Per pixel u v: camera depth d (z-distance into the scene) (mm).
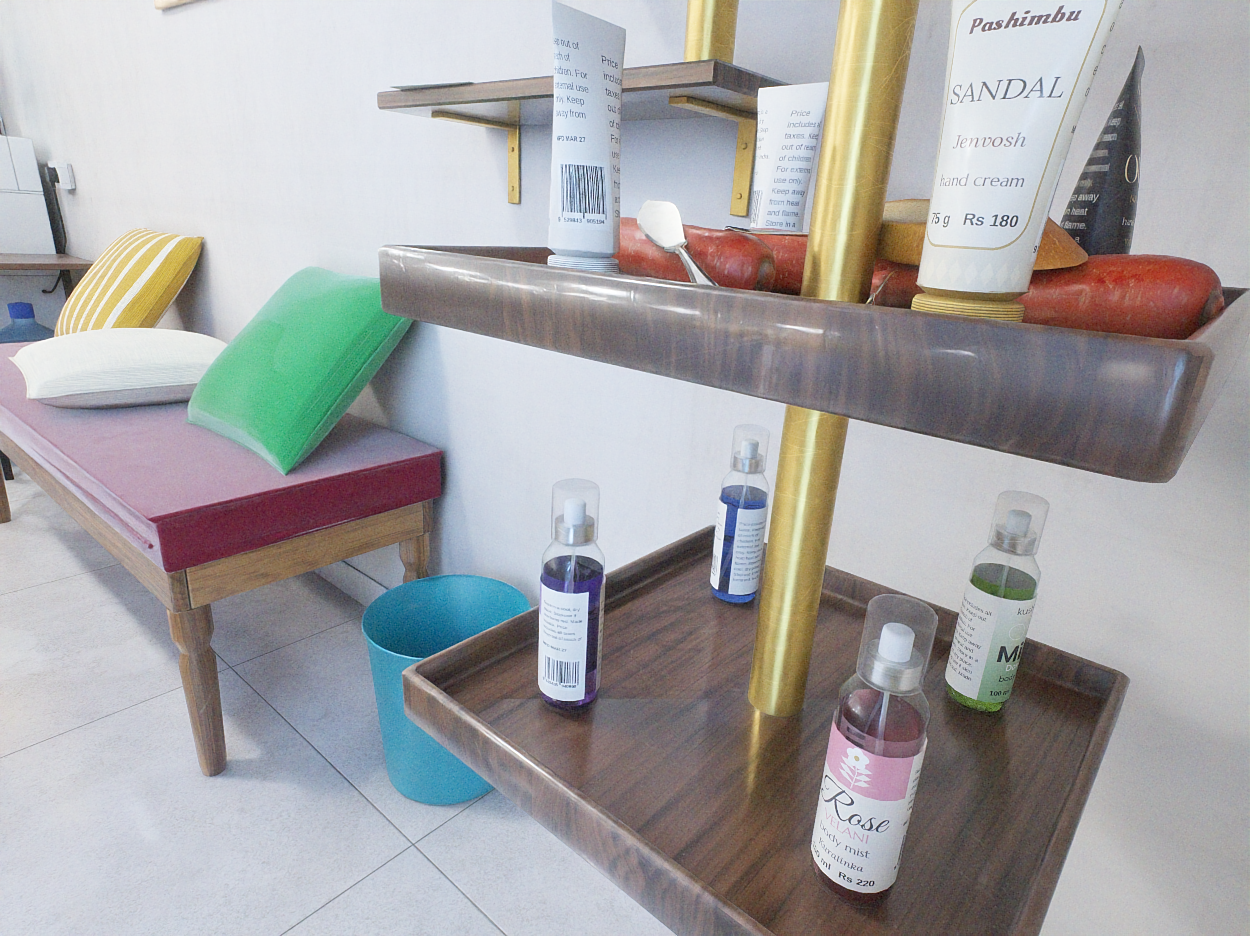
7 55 2415
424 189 1173
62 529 1908
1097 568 662
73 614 1538
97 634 1474
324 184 1362
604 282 272
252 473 1114
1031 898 321
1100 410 178
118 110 1922
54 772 1128
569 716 449
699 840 366
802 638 444
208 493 1031
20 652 1407
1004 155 232
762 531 571
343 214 1343
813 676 504
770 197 489
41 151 2420
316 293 1240
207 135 1626
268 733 1229
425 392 1298
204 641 1058
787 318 226
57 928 897
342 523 1156
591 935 919
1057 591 688
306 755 1185
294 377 1143
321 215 1393
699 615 573
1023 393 188
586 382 1031
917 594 778
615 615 566
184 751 1181
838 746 319
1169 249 580
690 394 916
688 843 364
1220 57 539
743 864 354
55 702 1278
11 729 1211
